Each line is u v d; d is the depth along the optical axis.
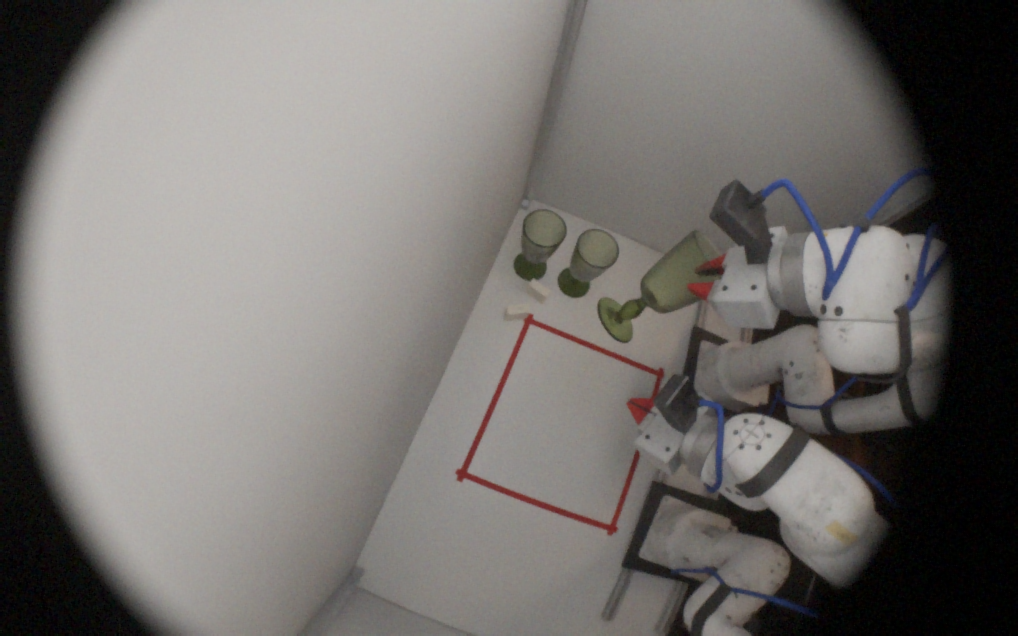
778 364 0.520
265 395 0.143
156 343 0.080
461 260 0.448
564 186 0.797
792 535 0.245
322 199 0.132
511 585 0.595
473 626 0.563
